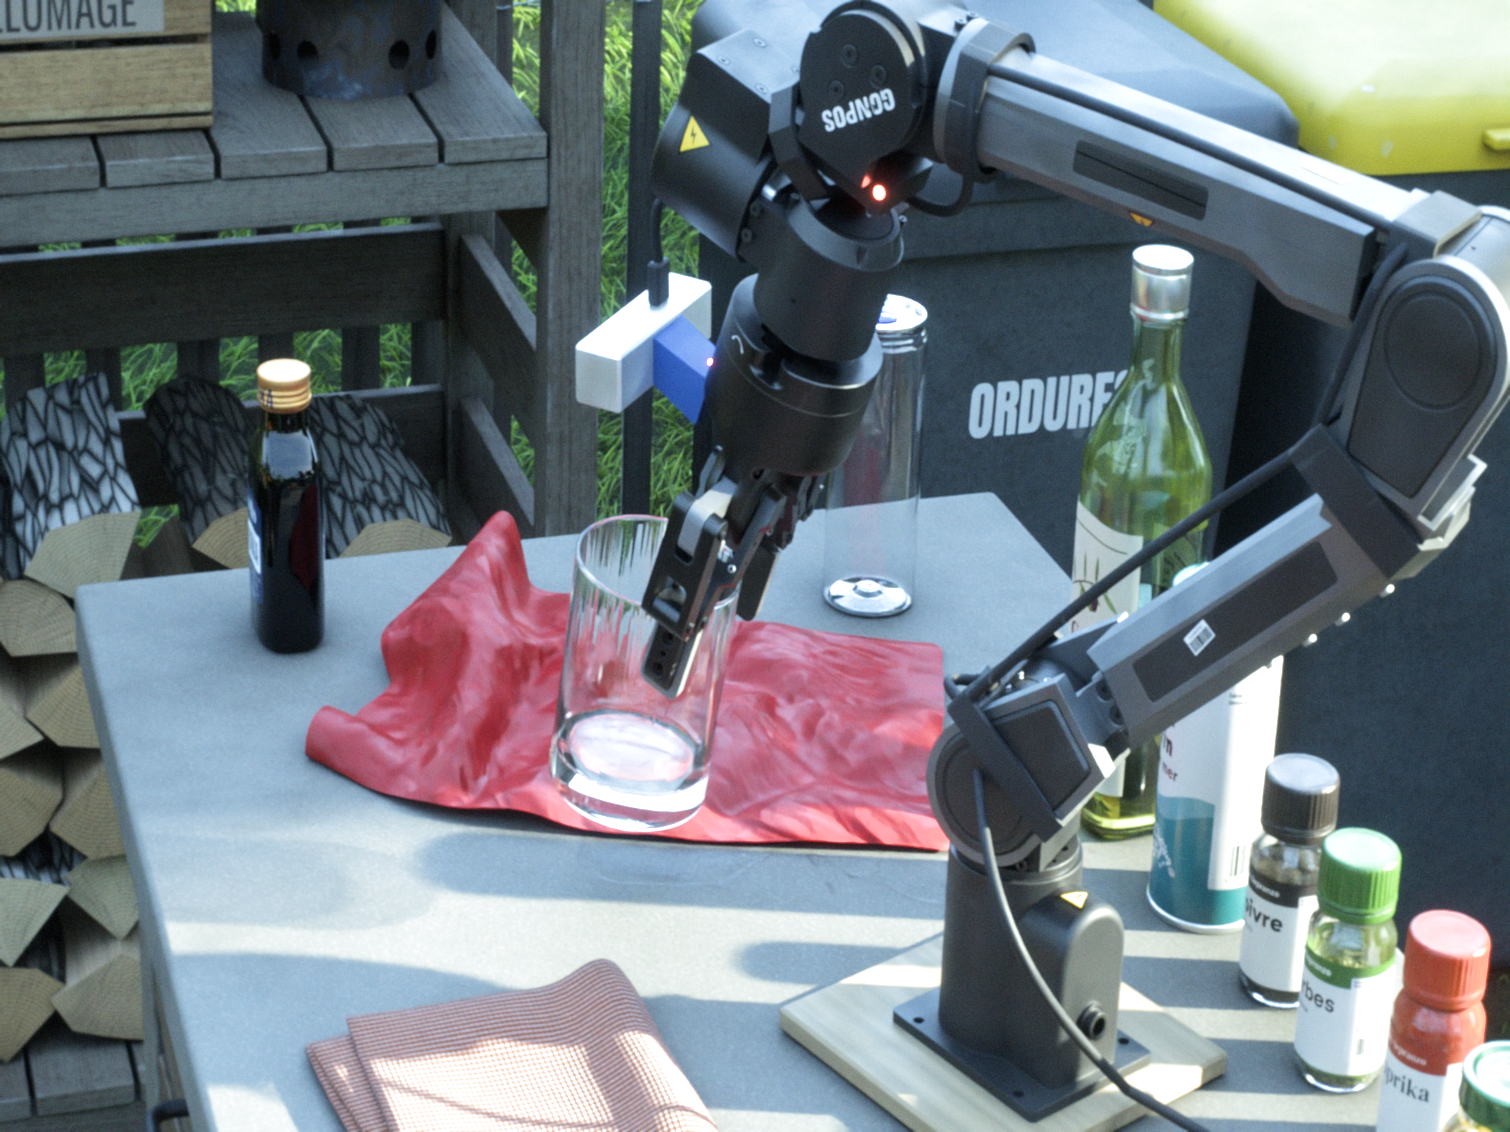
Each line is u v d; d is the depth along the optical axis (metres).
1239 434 3.157
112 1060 2.884
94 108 2.611
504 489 3.010
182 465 2.873
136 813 1.619
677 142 1.377
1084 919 1.381
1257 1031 1.483
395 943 1.519
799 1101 1.416
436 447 3.213
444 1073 1.400
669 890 1.576
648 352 1.431
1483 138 2.870
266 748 1.687
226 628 1.813
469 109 2.735
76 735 2.784
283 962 1.498
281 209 2.633
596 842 1.615
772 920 1.554
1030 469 2.872
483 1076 1.403
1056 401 2.852
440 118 2.709
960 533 1.980
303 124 2.678
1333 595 1.278
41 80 2.589
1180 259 1.562
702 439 3.440
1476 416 1.207
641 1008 1.444
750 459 1.400
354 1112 1.372
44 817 2.805
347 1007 1.466
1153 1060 1.435
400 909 1.547
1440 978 1.346
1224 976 1.526
